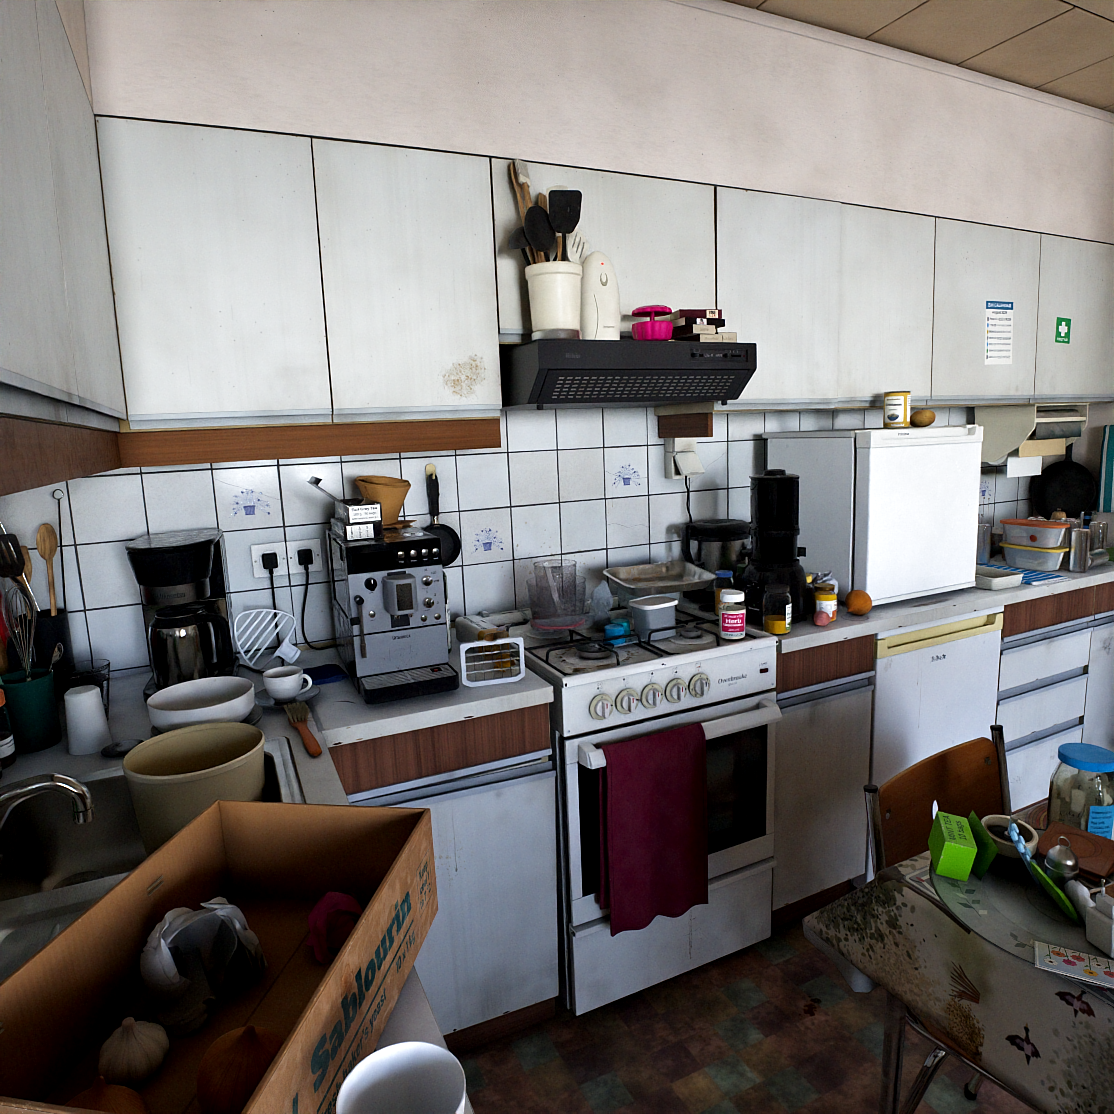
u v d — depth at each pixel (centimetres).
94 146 129.6
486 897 160.2
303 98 147.5
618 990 176.4
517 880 162.9
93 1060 62.8
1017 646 232.6
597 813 166.5
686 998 182.6
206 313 145.4
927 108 219.8
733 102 190.5
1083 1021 78.1
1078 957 76.1
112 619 173.3
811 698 196.2
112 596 172.6
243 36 141.4
